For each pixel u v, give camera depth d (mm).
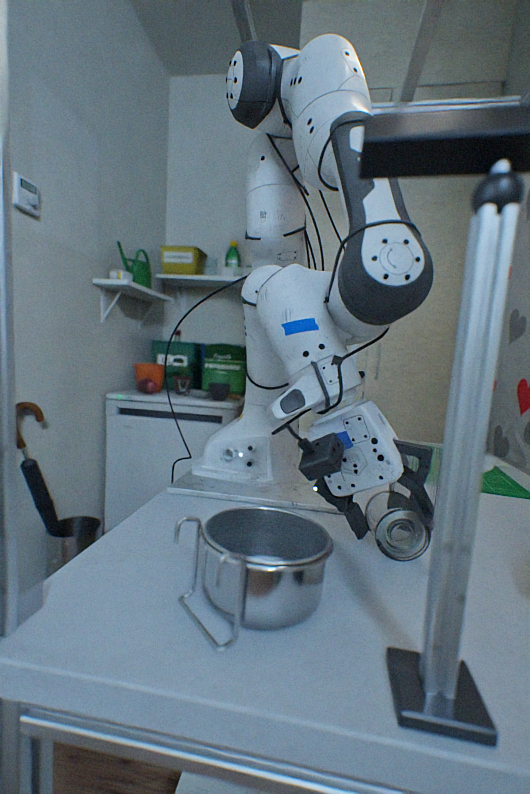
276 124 604
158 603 360
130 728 286
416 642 330
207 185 1996
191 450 1526
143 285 1641
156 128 1869
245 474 704
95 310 1496
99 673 279
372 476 451
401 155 236
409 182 1526
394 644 326
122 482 1589
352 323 454
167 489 640
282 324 463
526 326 974
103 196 1494
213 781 724
